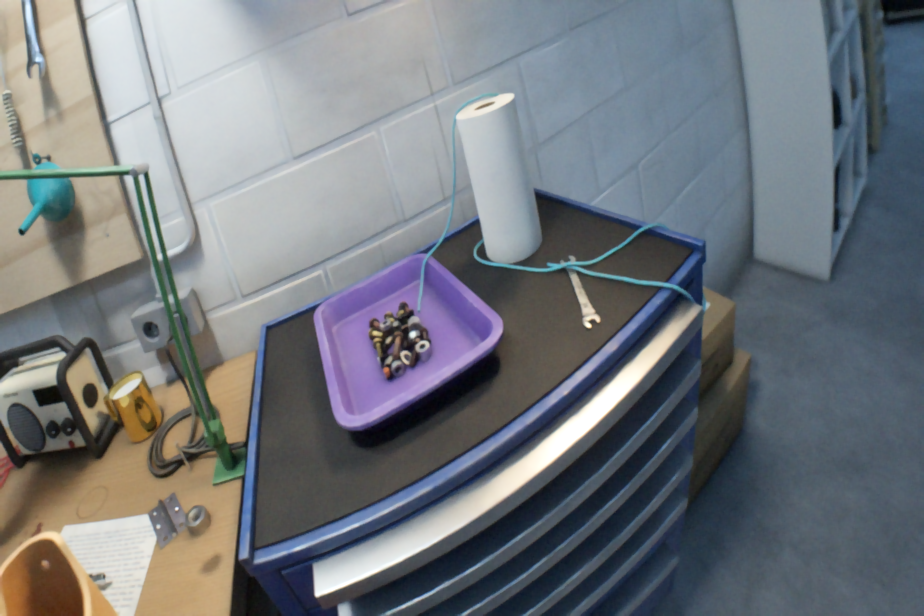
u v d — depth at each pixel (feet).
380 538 0.912
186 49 2.351
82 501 1.329
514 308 1.560
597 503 1.013
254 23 2.428
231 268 2.418
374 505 0.965
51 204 1.892
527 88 2.785
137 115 2.299
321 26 2.508
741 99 3.472
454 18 2.668
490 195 1.903
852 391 1.553
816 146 2.560
